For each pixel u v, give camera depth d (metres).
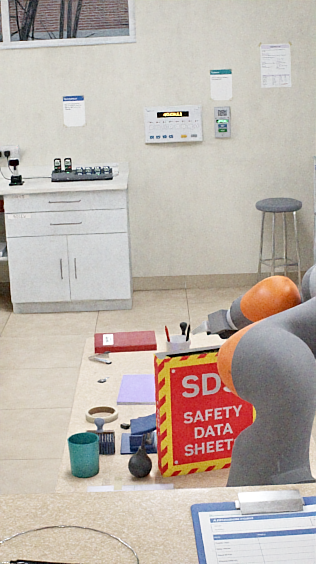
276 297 2.446
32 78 6.607
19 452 4.397
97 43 6.527
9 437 4.565
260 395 1.989
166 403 2.332
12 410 4.890
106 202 6.299
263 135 6.702
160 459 2.388
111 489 2.328
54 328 6.198
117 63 6.579
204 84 6.614
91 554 1.285
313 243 6.899
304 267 6.945
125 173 6.703
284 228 6.761
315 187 6.456
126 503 1.423
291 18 6.493
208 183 6.792
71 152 6.740
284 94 6.628
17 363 5.577
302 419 2.001
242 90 6.623
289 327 2.094
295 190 6.801
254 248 6.911
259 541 1.293
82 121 6.681
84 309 6.548
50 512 1.404
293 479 2.010
